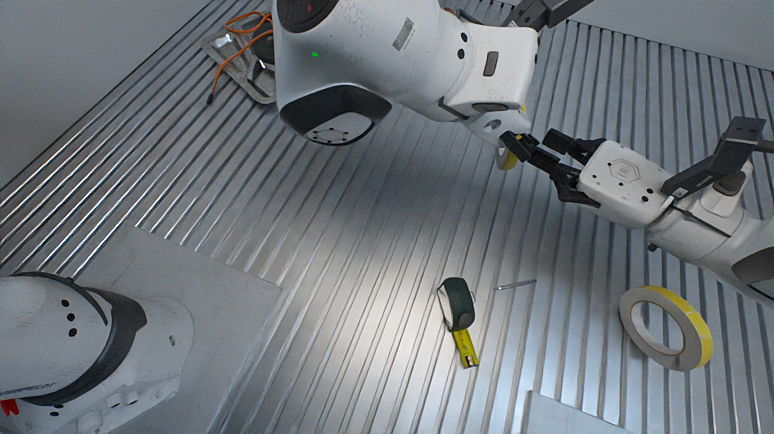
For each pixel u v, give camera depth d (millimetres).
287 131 665
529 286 536
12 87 549
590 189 400
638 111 730
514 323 507
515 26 287
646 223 394
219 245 550
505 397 460
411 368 483
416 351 494
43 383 292
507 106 269
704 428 452
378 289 524
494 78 261
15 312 260
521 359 488
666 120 721
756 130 290
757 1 712
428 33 220
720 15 755
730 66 815
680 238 372
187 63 753
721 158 307
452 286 463
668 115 728
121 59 696
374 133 674
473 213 594
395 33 204
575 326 509
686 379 486
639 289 466
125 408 421
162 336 420
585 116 717
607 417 454
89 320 321
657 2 777
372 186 613
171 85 712
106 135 643
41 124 603
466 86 272
